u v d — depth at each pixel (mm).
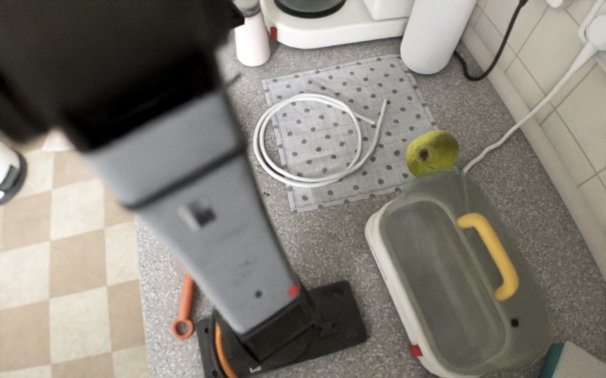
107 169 120
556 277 425
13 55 78
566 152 464
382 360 390
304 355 385
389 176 491
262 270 230
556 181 480
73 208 1467
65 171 1548
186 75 169
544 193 478
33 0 76
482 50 578
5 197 1481
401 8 548
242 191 176
